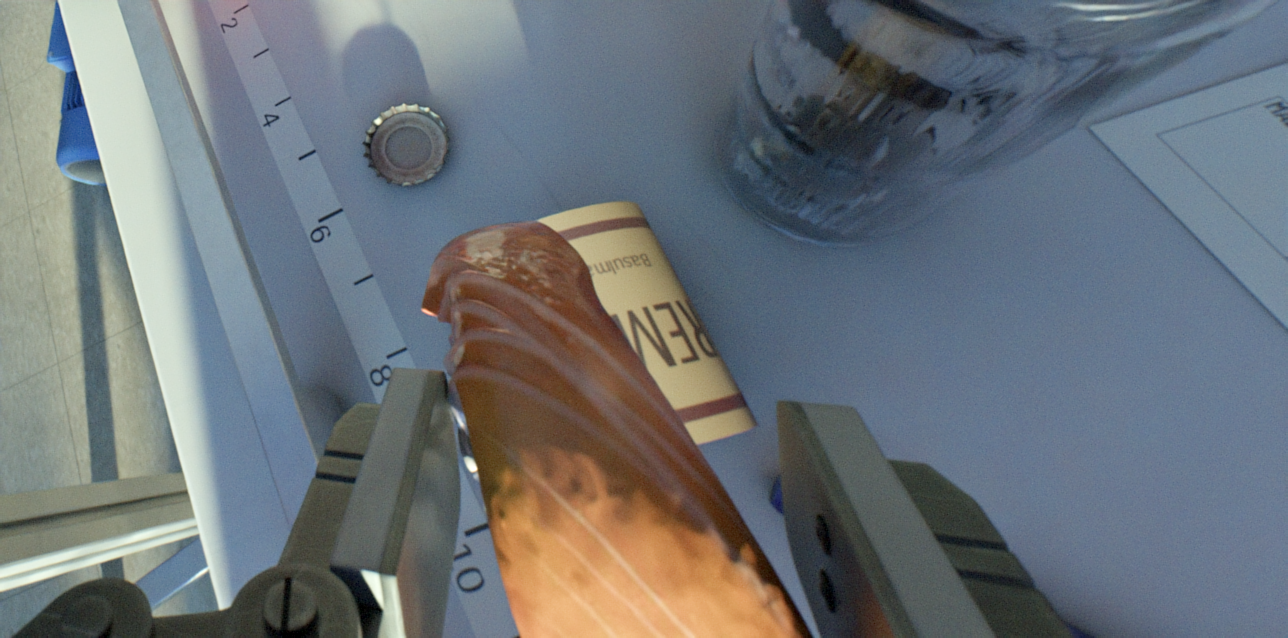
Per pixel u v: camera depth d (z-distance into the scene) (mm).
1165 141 182
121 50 339
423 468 85
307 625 64
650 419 80
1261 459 156
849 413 81
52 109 1549
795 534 85
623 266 178
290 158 280
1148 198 179
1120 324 172
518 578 80
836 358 191
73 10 363
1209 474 158
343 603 67
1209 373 164
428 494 86
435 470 91
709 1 241
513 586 80
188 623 73
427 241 246
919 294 189
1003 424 174
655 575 71
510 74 258
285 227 269
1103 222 181
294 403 201
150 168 305
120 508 545
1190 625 151
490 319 93
